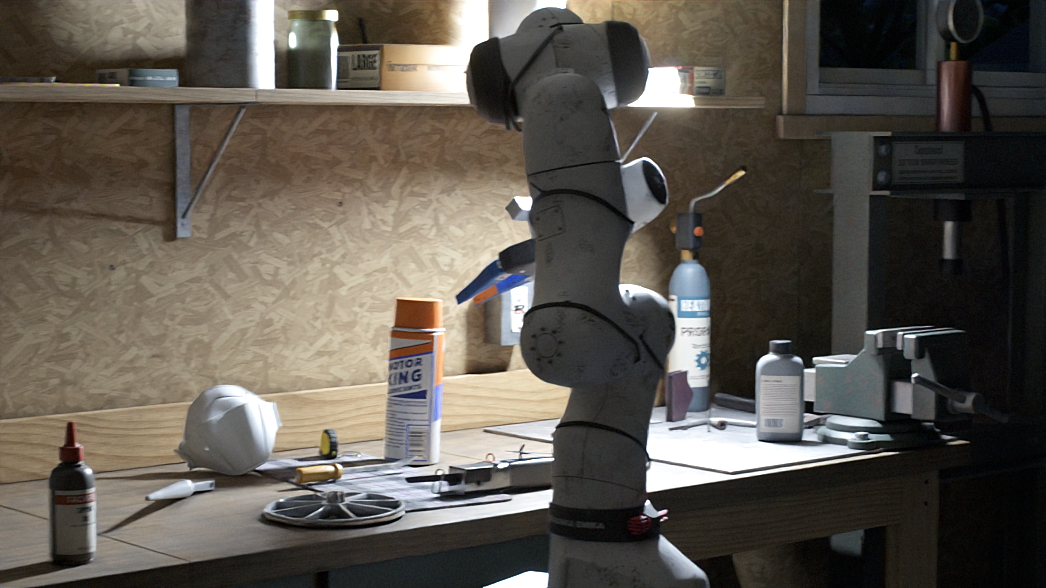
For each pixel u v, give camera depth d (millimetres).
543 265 2382
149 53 3124
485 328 3575
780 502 3200
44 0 3008
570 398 2462
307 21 3305
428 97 3171
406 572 2716
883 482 3356
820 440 3373
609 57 2460
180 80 3161
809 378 3449
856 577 3752
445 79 3259
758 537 3172
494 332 3557
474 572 2791
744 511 3148
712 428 3514
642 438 2406
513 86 2436
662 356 2443
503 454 3269
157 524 2689
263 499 2870
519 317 3563
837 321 3756
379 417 3415
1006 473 4129
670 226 3743
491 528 2758
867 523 3337
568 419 2430
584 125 2378
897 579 3412
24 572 2399
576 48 2460
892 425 3321
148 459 3138
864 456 3259
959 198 3799
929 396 3244
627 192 2866
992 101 4443
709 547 3104
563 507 2402
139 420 3124
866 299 3703
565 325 2307
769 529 3187
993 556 4427
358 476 3037
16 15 2981
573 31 2477
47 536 2609
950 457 3383
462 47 3274
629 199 2872
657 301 2459
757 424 3372
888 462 3282
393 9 3413
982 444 3930
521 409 3614
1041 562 4090
